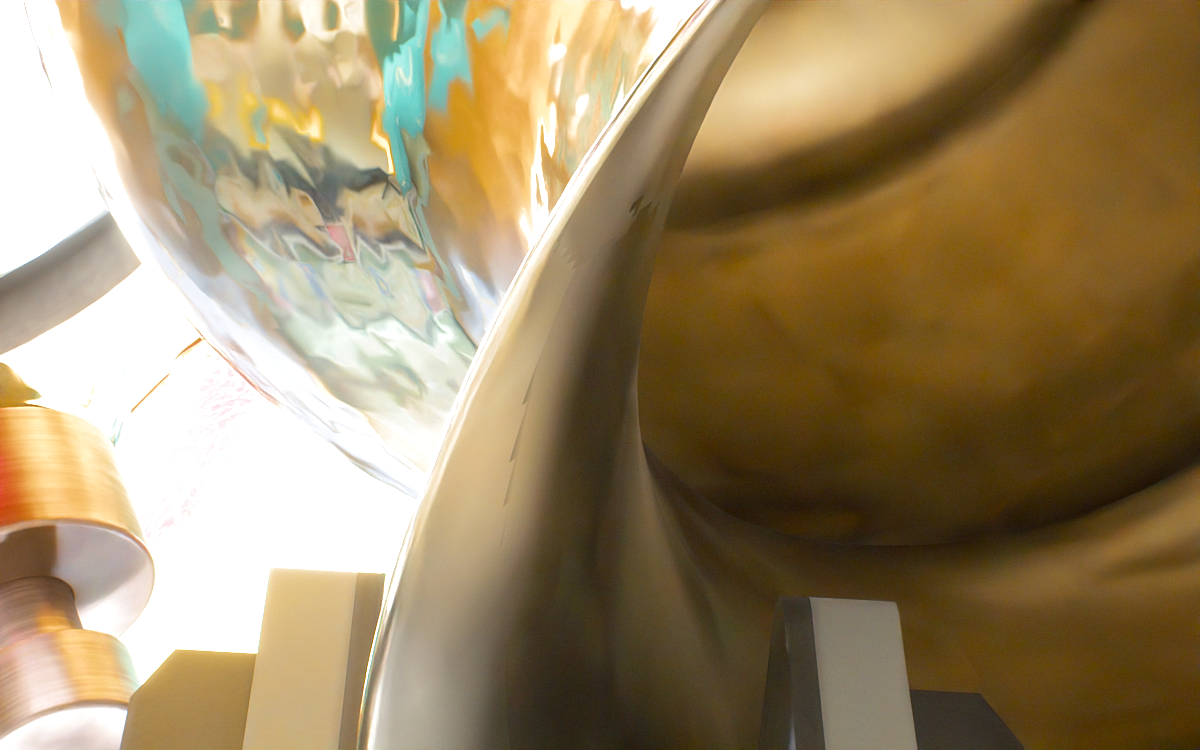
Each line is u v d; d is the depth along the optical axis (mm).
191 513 853
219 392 819
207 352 812
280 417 852
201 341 814
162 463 832
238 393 821
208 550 886
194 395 817
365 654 189
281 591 194
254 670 187
